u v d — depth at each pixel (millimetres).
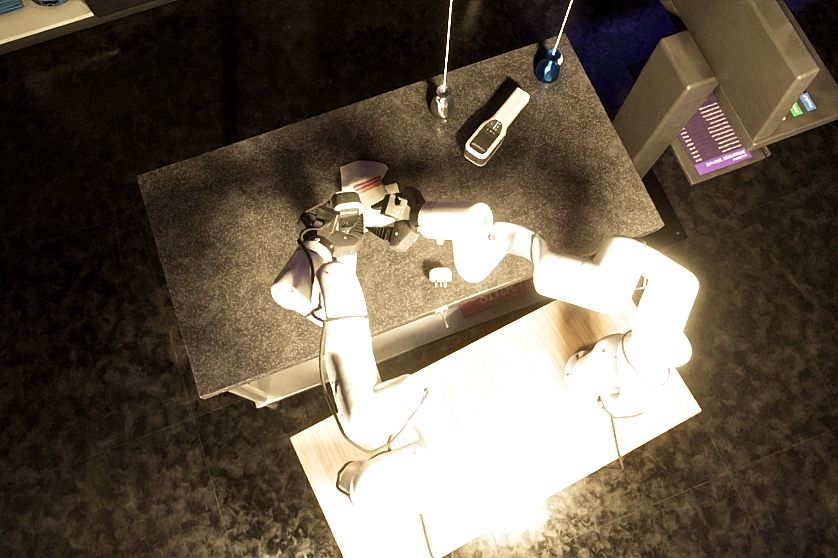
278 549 2137
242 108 2586
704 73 1514
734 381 2290
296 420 2251
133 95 2601
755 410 2262
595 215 1672
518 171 1706
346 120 1747
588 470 1659
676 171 2512
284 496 2182
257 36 2678
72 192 2485
